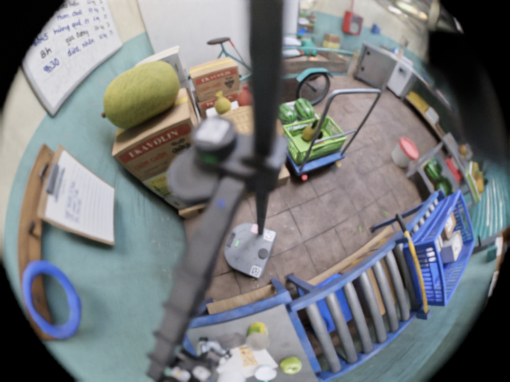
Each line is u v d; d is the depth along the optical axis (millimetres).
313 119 1248
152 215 797
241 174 270
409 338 293
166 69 424
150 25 1014
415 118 1951
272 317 453
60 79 158
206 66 1084
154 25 1043
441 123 1572
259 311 505
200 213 1280
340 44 2845
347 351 329
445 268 317
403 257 461
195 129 262
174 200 1006
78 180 281
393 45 2651
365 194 1305
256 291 878
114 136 581
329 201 1297
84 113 350
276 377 312
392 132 1702
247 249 1007
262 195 419
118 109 384
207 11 1163
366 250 851
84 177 311
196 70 1061
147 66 378
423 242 352
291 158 1276
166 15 994
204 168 287
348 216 1226
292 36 1812
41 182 141
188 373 150
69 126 270
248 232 1059
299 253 1123
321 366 550
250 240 1034
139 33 871
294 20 1538
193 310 211
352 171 1424
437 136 1766
